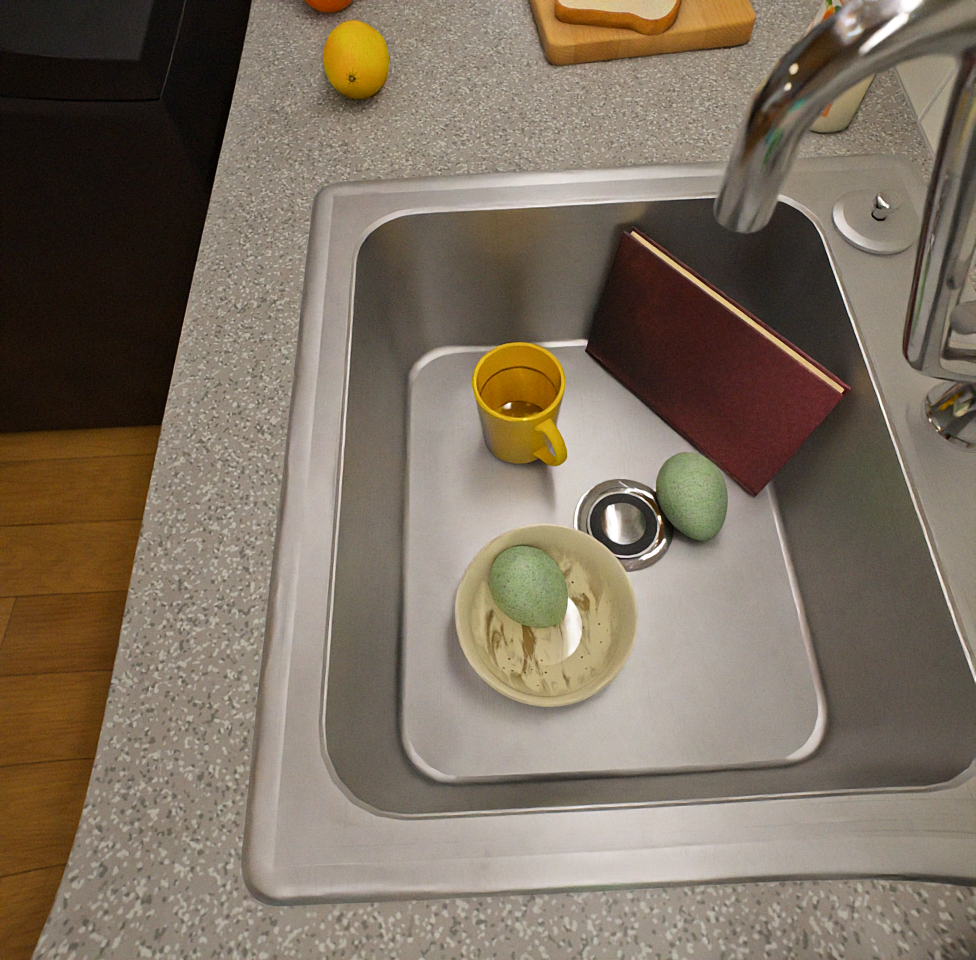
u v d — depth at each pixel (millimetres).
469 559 582
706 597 562
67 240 979
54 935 329
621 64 614
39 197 909
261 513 423
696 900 325
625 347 623
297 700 370
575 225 554
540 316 649
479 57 624
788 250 556
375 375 545
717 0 617
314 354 473
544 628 548
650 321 580
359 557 457
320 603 394
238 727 367
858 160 544
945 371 363
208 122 919
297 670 377
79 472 1467
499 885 327
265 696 370
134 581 406
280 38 647
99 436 1507
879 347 463
